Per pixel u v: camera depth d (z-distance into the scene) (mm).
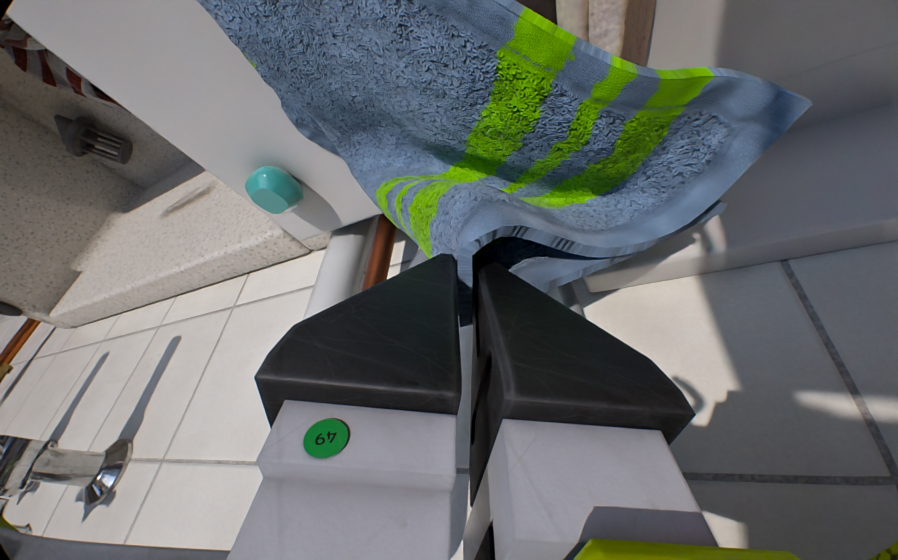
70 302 529
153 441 320
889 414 125
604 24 75
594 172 110
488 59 89
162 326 437
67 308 522
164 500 273
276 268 381
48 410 464
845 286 150
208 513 246
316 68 129
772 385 144
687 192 109
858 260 152
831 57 144
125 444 329
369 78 124
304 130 182
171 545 246
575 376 50
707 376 156
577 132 96
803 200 154
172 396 344
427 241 115
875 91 154
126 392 391
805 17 133
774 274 164
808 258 161
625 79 80
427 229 112
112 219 644
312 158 206
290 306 331
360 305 63
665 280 186
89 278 551
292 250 354
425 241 117
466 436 191
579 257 113
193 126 192
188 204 501
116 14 148
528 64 85
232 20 117
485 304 73
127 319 503
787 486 127
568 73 82
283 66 130
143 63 165
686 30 140
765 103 89
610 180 114
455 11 82
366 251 281
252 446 260
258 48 124
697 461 142
